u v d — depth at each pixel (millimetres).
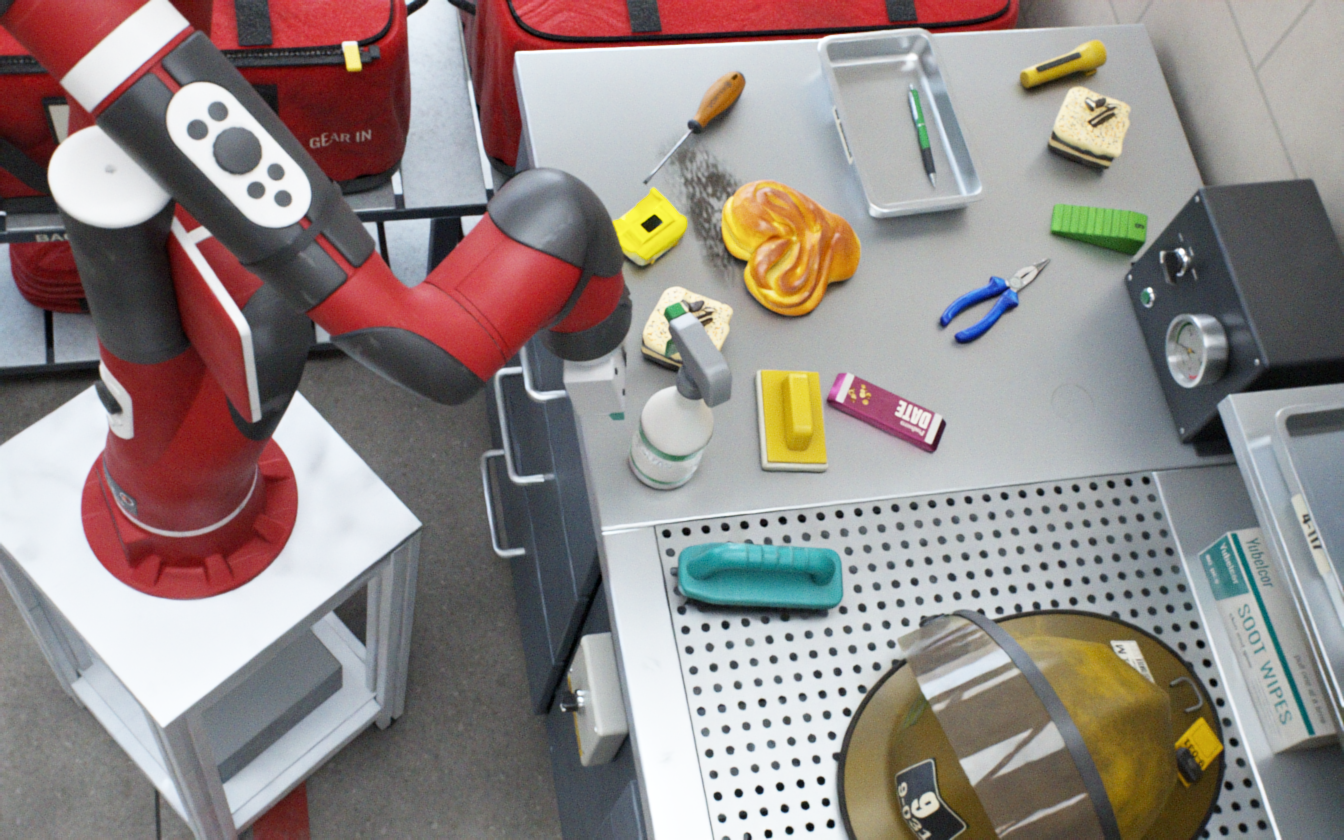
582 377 1332
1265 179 1836
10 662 2331
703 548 1559
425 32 2352
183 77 1062
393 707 2320
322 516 1696
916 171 1841
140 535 1583
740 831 1492
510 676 2442
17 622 2356
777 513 1635
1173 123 1939
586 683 1721
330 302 1121
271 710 2112
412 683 2413
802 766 1528
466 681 2428
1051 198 1862
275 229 1095
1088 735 1400
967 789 1403
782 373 1681
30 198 2082
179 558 1619
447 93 2314
